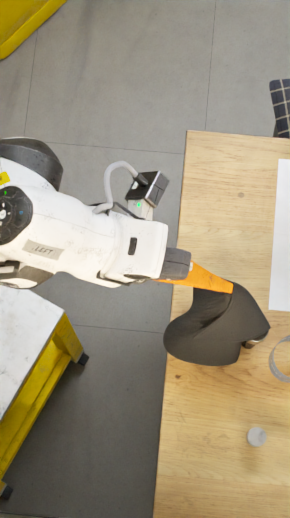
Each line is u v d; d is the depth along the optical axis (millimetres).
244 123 2565
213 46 2613
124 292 2472
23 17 2505
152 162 2545
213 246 1757
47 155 1234
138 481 2372
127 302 2467
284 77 2592
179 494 1665
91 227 1165
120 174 2539
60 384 2424
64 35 2623
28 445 2393
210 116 2570
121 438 2395
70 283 2478
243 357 1714
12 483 2373
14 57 2611
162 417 1693
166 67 2601
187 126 2565
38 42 2620
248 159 1791
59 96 2586
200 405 1697
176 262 1242
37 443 2394
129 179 2535
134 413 2407
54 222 1128
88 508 2359
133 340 2446
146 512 2356
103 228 1179
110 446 2391
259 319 1541
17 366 1819
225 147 1796
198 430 1687
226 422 1690
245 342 1667
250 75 2594
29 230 1115
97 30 2625
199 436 1685
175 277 1242
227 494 1664
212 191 1779
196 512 1658
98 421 2404
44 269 1194
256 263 1750
